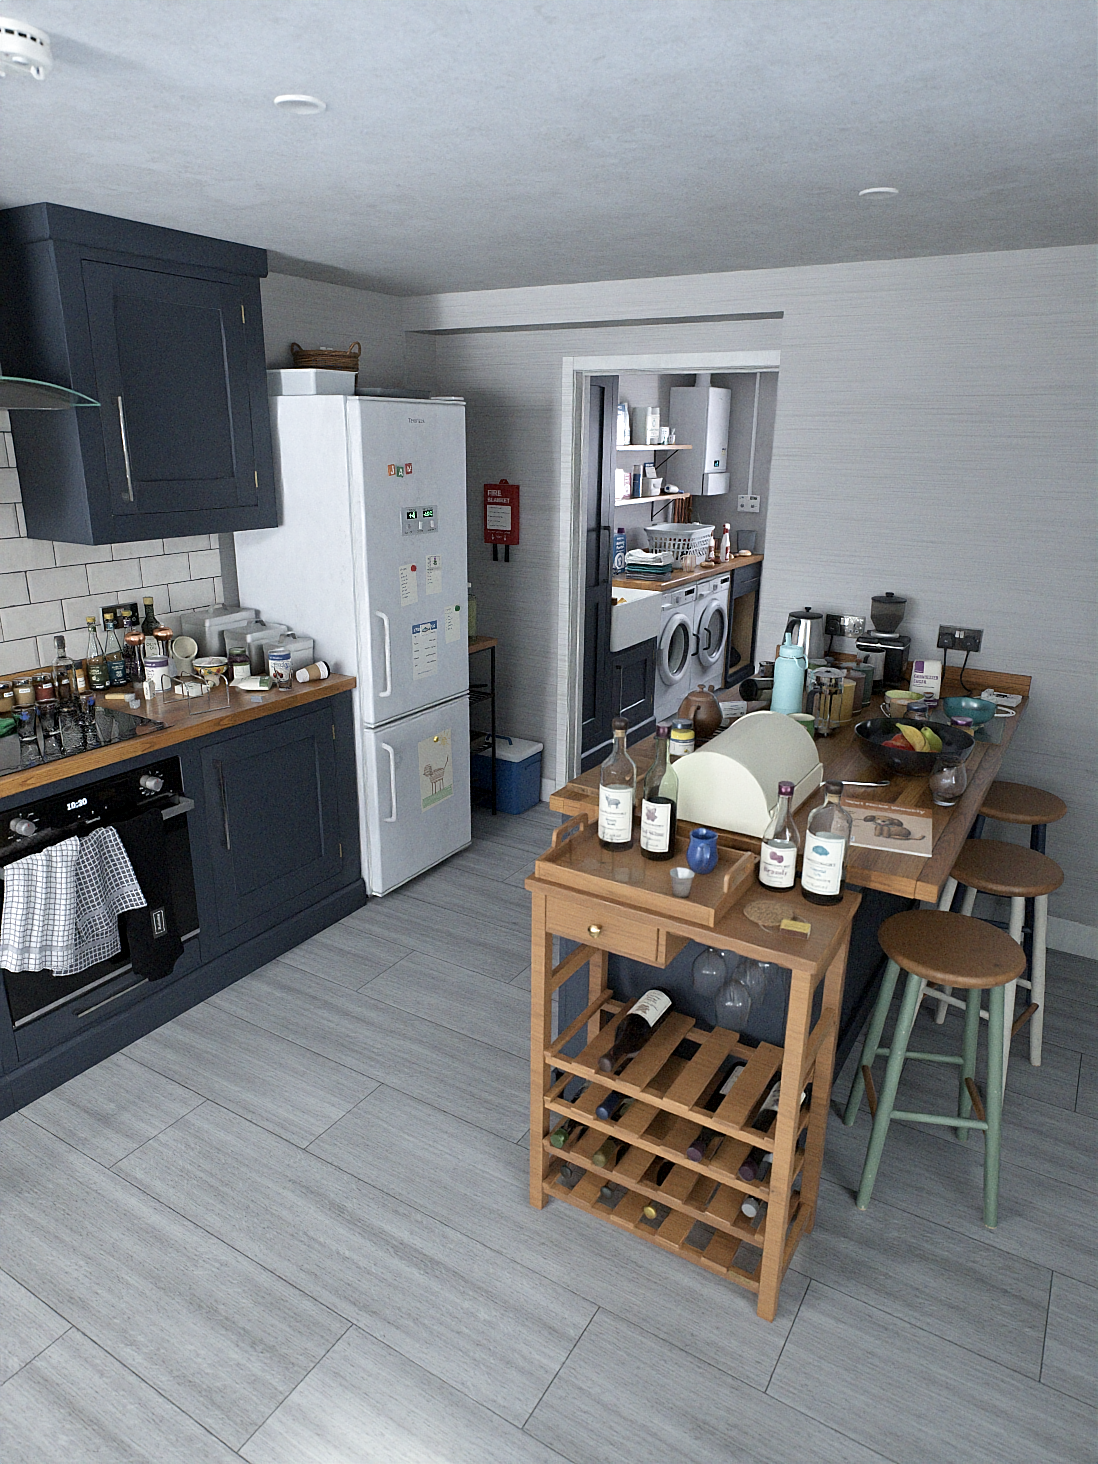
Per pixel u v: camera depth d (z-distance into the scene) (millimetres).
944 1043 2875
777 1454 1710
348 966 3245
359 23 1365
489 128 1831
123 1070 2706
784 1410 1787
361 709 3447
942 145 1901
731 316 3523
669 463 6731
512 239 2888
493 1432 1741
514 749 4516
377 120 1792
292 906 3344
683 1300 2011
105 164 2119
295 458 3288
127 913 2656
